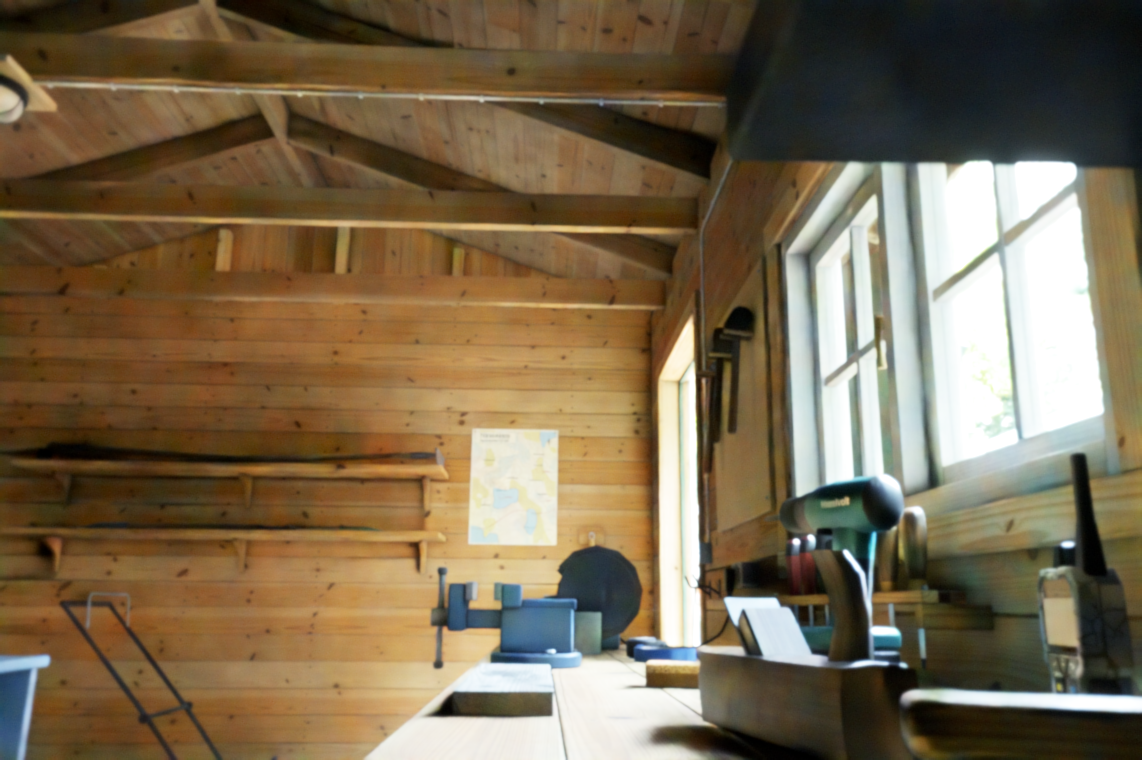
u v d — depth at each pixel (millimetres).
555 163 3763
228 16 3301
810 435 2063
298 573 4530
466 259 5015
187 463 4306
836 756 591
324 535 4251
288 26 3260
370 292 4267
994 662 1143
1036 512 1017
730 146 176
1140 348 850
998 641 1133
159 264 4954
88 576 4498
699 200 3407
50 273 4240
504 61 2549
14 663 1886
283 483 4628
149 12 3242
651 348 4853
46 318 4782
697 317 3348
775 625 747
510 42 3061
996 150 173
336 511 4604
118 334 4774
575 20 2826
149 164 4111
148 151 4125
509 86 2533
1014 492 1101
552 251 4689
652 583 4571
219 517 4580
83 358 4741
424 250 5019
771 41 144
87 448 4538
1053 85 152
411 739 695
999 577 1133
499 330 4842
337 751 4353
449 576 4549
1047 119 162
